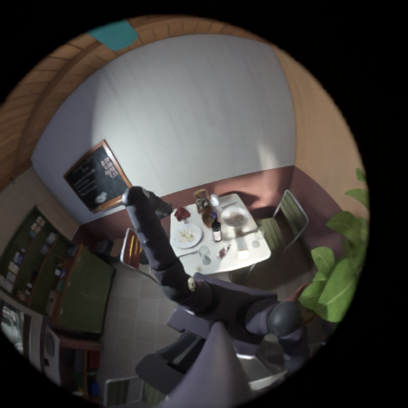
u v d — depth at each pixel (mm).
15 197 668
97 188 1286
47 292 856
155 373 94
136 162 1084
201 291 364
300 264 819
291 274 831
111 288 1717
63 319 680
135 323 1175
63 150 900
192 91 594
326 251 274
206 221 1076
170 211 707
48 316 589
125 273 1868
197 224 1102
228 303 382
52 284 996
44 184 1197
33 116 273
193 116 758
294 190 987
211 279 493
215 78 468
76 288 1087
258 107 563
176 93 619
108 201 1418
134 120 792
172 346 194
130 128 843
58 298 815
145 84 554
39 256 949
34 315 456
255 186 1167
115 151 994
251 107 588
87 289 1216
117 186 1269
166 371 96
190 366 110
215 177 1156
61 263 1239
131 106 697
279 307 169
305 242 855
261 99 491
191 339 286
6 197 504
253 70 278
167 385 64
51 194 1339
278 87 297
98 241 2089
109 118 754
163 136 903
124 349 872
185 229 1103
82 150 945
